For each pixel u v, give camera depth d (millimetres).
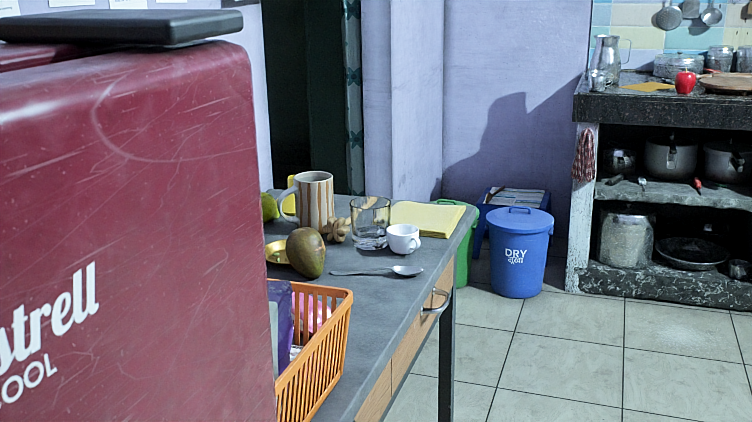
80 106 264
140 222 303
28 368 250
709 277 2908
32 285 249
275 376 884
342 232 1470
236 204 380
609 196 2896
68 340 268
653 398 2322
